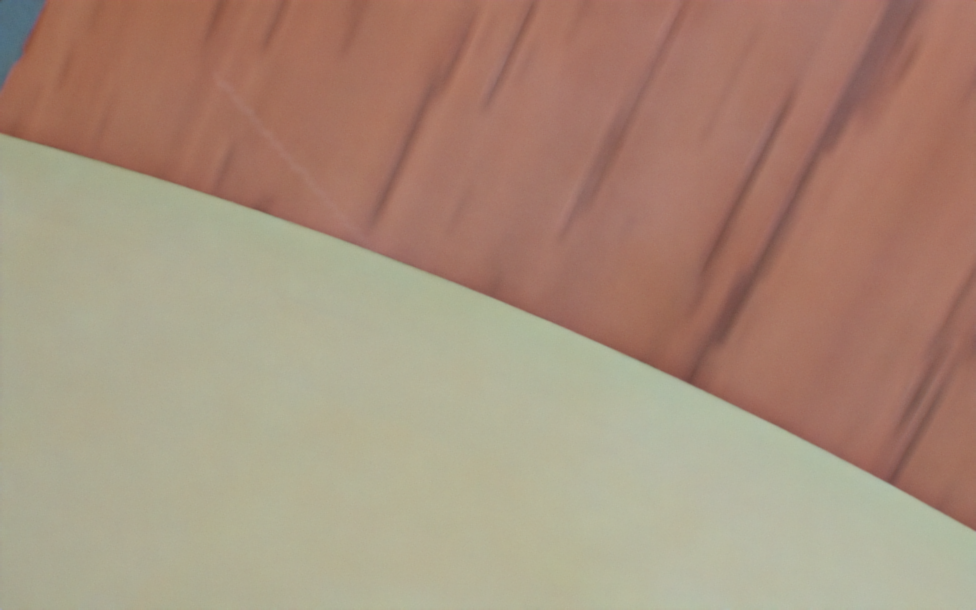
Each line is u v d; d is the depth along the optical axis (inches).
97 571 3.66
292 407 4.28
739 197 4.74
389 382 4.46
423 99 4.79
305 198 4.91
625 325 4.87
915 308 4.75
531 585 4.03
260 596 3.73
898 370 4.80
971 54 4.57
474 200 4.84
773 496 4.61
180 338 4.38
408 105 4.80
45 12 4.88
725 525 4.45
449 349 4.64
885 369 4.80
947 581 4.63
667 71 4.69
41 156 4.89
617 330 4.88
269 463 4.09
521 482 4.31
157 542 3.78
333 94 4.83
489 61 4.74
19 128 4.97
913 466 4.86
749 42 4.64
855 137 4.66
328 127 4.85
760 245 4.77
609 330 4.88
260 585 3.76
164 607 3.63
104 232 4.67
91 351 4.25
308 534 3.93
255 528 3.90
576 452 4.47
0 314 4.29
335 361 4.47
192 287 4.56
